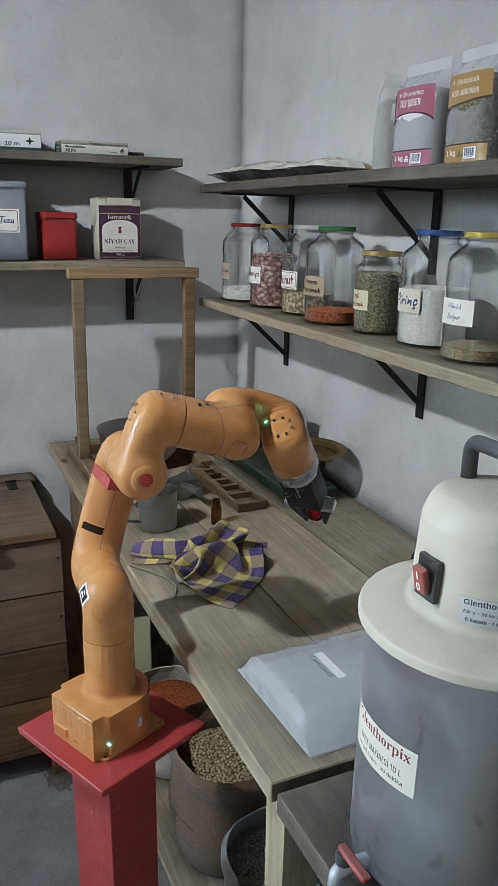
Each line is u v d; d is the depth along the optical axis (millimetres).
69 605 2536
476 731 647
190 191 2328
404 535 1696
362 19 1693
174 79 2216
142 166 2063
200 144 2301
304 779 954
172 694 2062
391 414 1747
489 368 1188
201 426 1100
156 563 1520
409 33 1546
